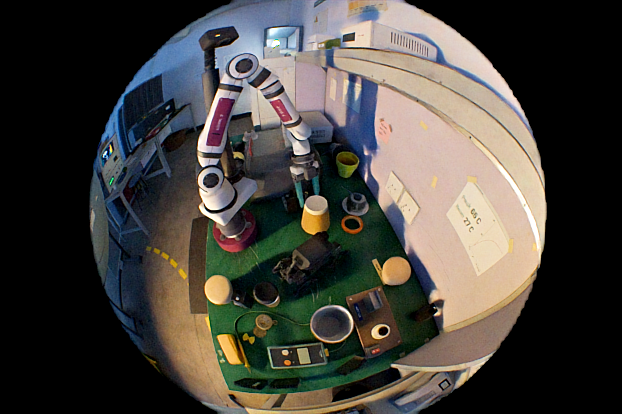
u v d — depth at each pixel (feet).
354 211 2.441
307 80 3.312
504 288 0.599
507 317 0.316
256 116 4.021
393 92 1.591
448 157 1.186
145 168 6.867
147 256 4.081
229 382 0.923
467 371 0.522
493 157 0.347
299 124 1.560
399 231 2.158
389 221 2.364
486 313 0.726
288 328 1.485
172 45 3.200
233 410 0.815
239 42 6.414
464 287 1.095
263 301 1.342
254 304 1.622
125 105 2.515
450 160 1.173
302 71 3.107
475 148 0.870
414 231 1.855
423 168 1.542
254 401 1.843
